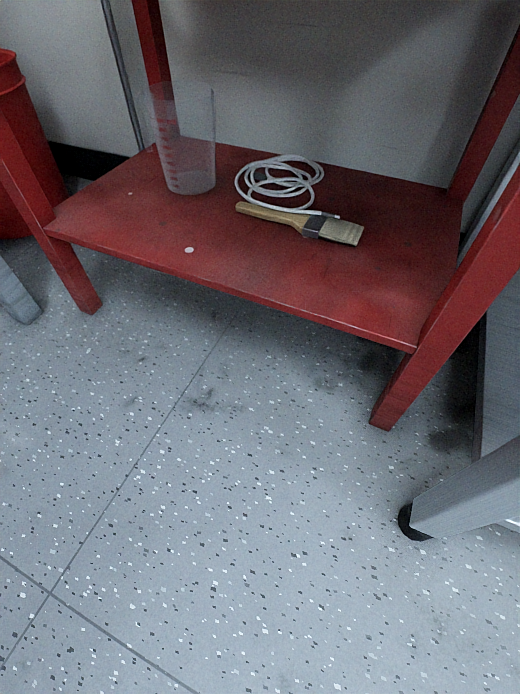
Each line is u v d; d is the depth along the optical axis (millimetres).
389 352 645
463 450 525
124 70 729
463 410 568
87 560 433
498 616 395
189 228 529
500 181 561
